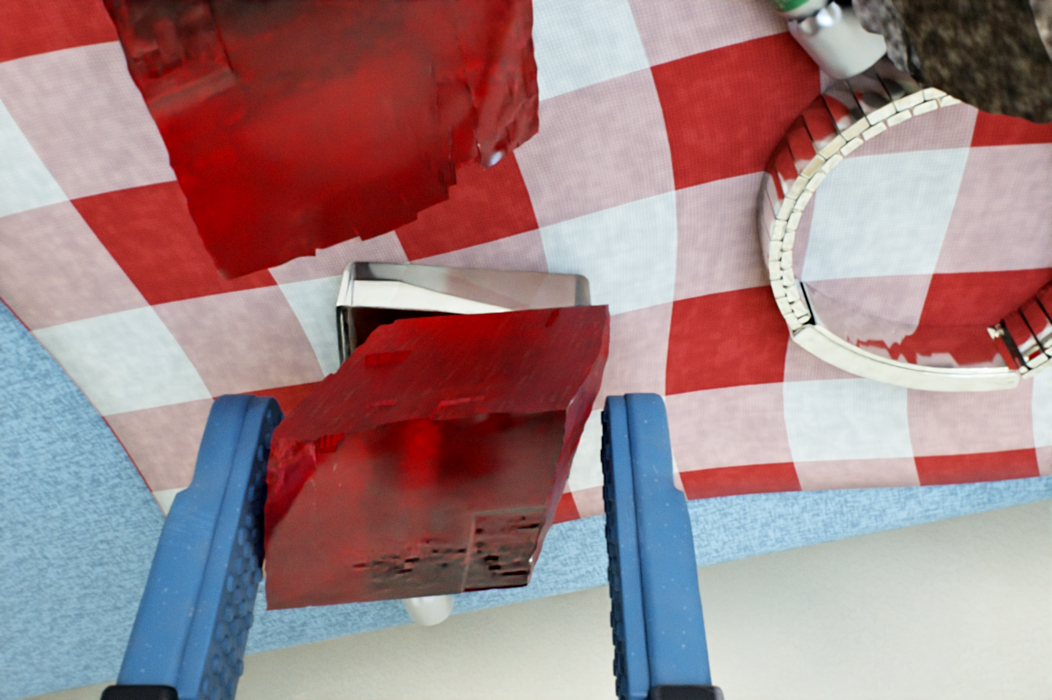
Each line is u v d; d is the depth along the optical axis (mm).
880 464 241
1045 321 200
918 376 201
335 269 202
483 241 197
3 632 296
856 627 326
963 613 318
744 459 240
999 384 203
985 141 181
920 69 139
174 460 241
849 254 199
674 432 233
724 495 249
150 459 240
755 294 206
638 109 177
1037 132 180
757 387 223
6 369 222
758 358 218
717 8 164
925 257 199
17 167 185
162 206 191
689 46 169
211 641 145
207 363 219
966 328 210
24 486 250
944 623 317
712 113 178
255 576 167
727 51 170
